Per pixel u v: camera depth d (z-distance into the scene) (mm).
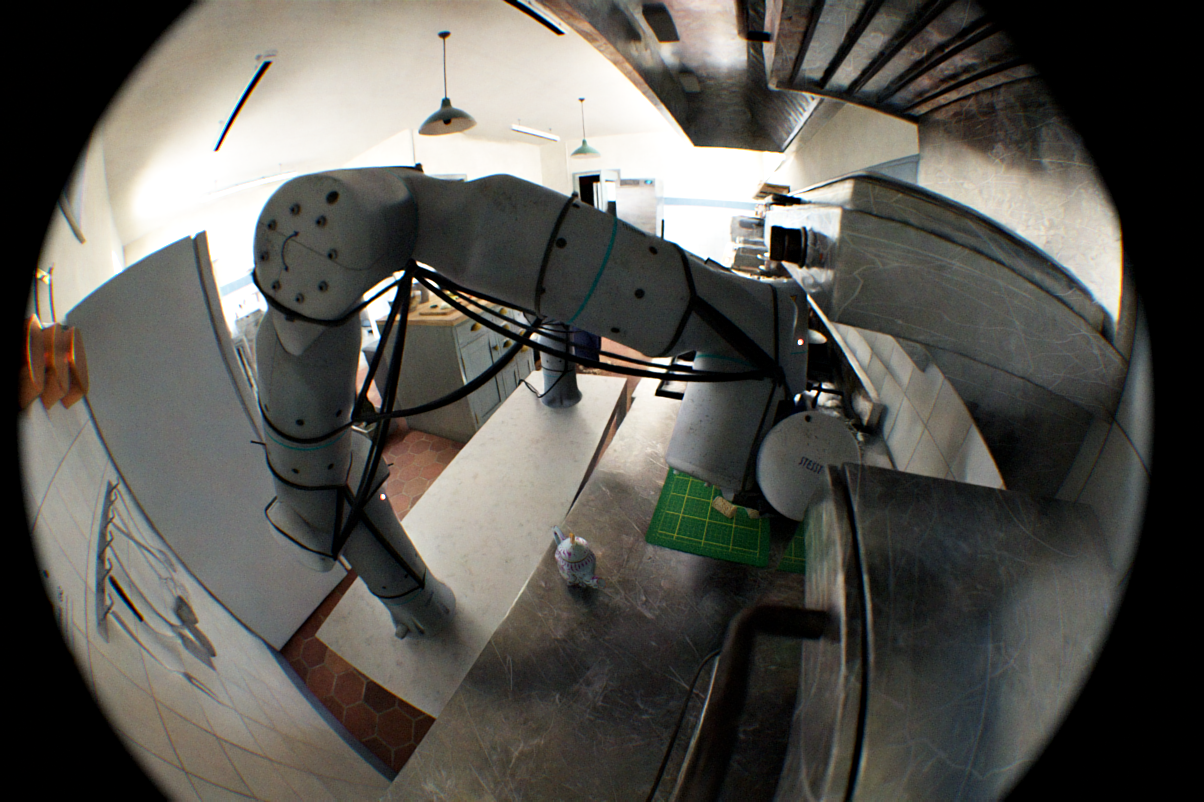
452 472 1026
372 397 3107
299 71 1009
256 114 1197
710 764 78
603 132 5205
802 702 103
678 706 337
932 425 501
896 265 146
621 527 611
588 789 249
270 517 316
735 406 309
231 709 265
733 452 308
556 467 1027
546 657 412
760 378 304
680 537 577
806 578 166
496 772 265
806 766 67
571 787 252
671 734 305
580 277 248
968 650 61
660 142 5231
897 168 551
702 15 791
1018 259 93
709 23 852
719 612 449
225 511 813
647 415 912
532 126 4454
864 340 950
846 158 949
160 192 1032
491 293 268
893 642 84
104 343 277
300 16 468
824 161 1272
